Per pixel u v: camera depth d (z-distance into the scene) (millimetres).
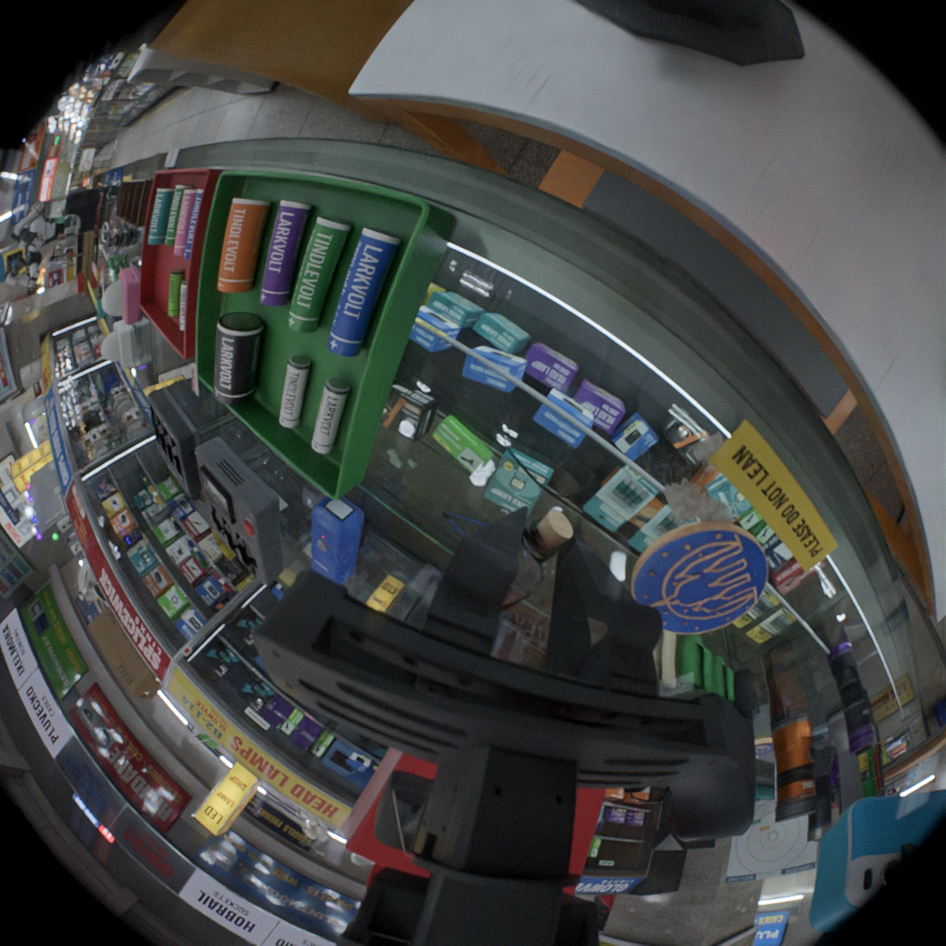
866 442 618
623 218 493
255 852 2354
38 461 680
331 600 72
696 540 134
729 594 140
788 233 107
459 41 91
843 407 504
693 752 54
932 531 105
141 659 735
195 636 859
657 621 92
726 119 78
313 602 69
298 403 182
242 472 259
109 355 259
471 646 75
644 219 477
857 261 83
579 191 557
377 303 140
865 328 104
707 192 120
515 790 51
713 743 62
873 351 106
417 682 77
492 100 127
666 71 69
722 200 119
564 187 563
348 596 78
